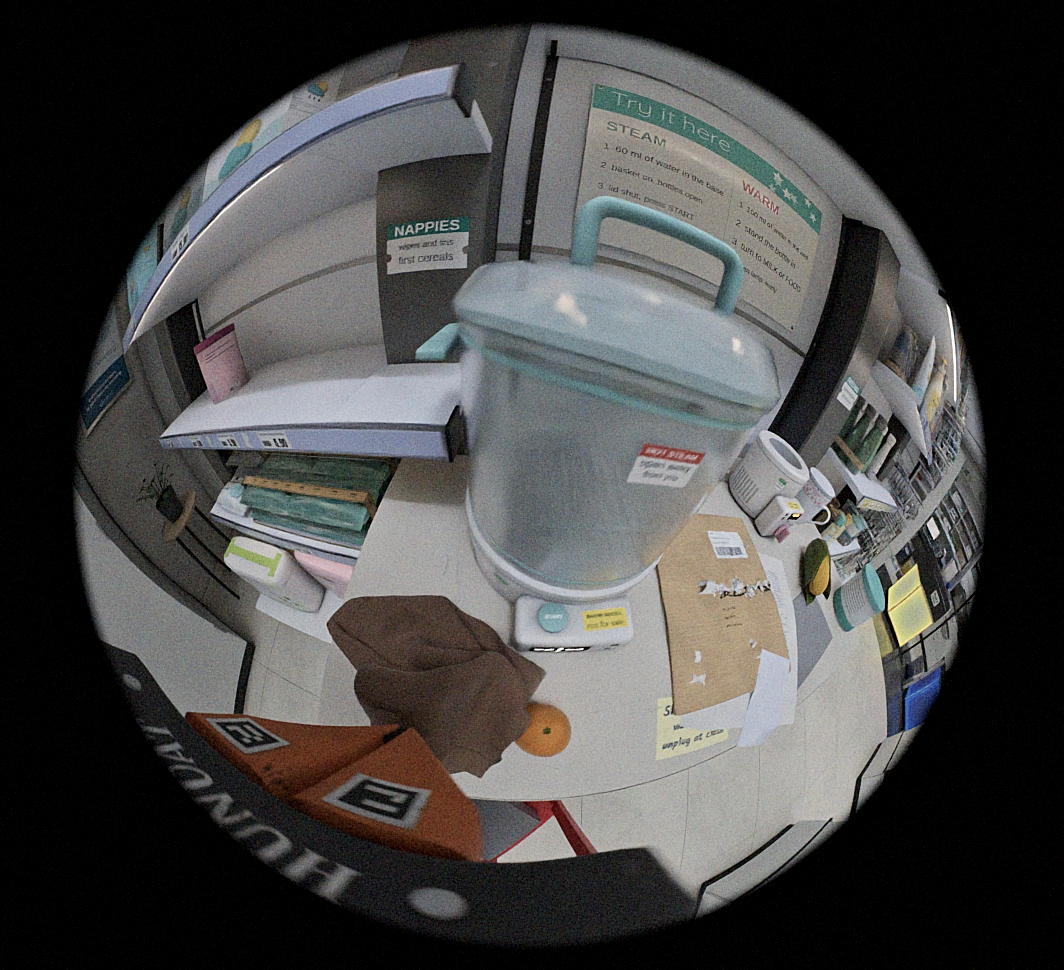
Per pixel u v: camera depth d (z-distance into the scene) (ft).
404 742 0.190
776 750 1.493
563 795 0.403
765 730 0.436
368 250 0.801
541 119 0.341
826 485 1.008
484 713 0.503
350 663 0.605
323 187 0.303
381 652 0.649
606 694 0.647
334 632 0.648
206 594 2.092
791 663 0.608
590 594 0.634
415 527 1.011
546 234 0.832
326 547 1.293
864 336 0.472
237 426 0.621
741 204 0.474
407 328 0.872
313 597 1.872
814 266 0.529
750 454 1.194
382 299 0.767
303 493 1.162
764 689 0.556
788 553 1.064
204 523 2.330
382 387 0.815
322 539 1.277
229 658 1.452
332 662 0.587
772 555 1.052
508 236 0.841
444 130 0.209
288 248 0.625
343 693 0.527
